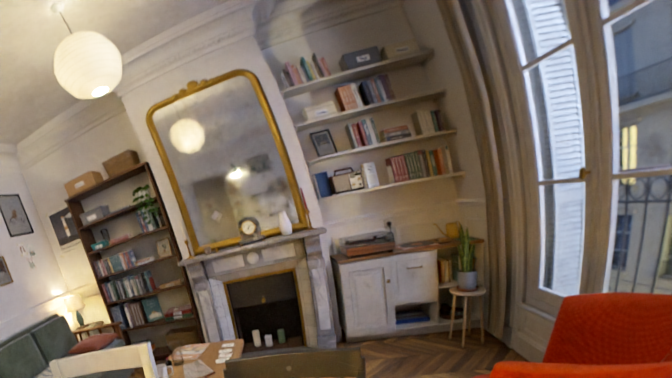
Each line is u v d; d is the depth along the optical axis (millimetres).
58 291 4007
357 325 2056
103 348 3189
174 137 2299
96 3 1267
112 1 1265
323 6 1172
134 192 2785
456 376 1217
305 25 1361
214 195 2377
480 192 1046
